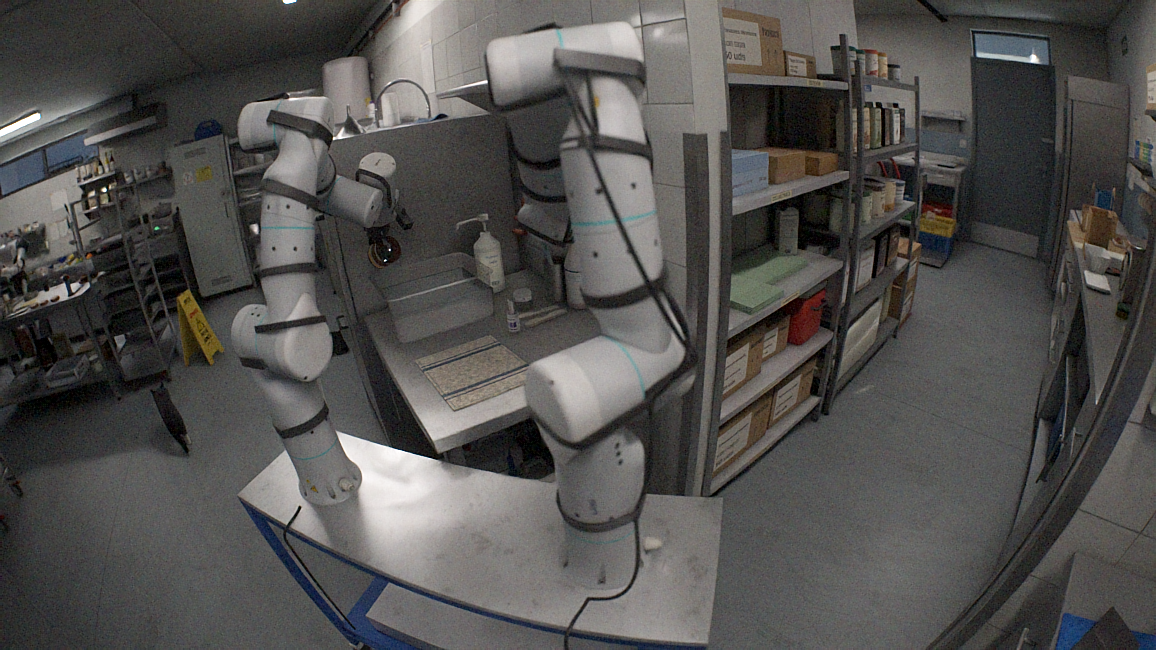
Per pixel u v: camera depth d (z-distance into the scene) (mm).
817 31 2101
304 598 1218
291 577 1304
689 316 1218
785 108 1952
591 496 566
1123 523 235
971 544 1024
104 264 2237
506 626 954
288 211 699
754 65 1287
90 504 1294
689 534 709
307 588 890
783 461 1830
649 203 545
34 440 1565
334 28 3984
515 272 1933
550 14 1416
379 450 989
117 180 3709
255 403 2505
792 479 1709
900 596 974
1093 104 1755
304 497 806
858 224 1762
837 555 1258
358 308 1601
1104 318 794
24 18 904
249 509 787
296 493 821
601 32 525
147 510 1423
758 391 1579
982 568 897
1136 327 308
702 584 597
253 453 2033
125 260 2359
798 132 2114
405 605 1004
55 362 2215
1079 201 2067
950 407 1815
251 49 3793
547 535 745
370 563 665
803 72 1537
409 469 928
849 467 1679
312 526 735
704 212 1125
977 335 2348
